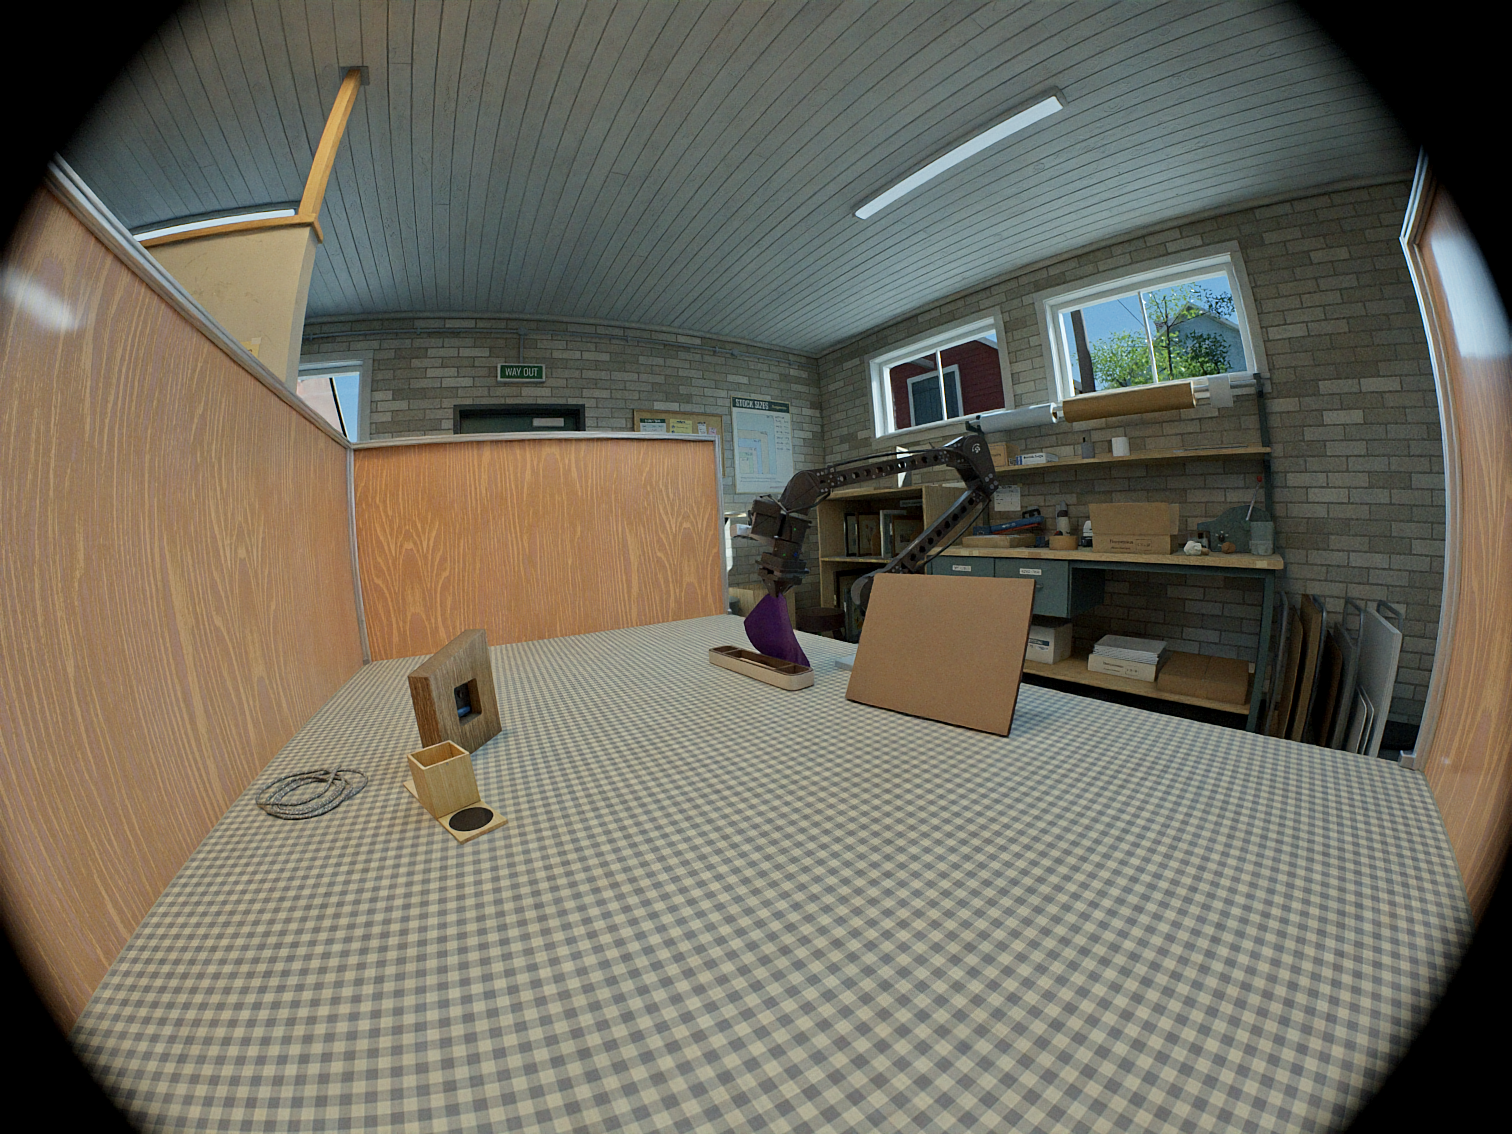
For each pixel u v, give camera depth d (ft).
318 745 2.037
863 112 4.312
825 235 7.484
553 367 10.144
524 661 4.005
